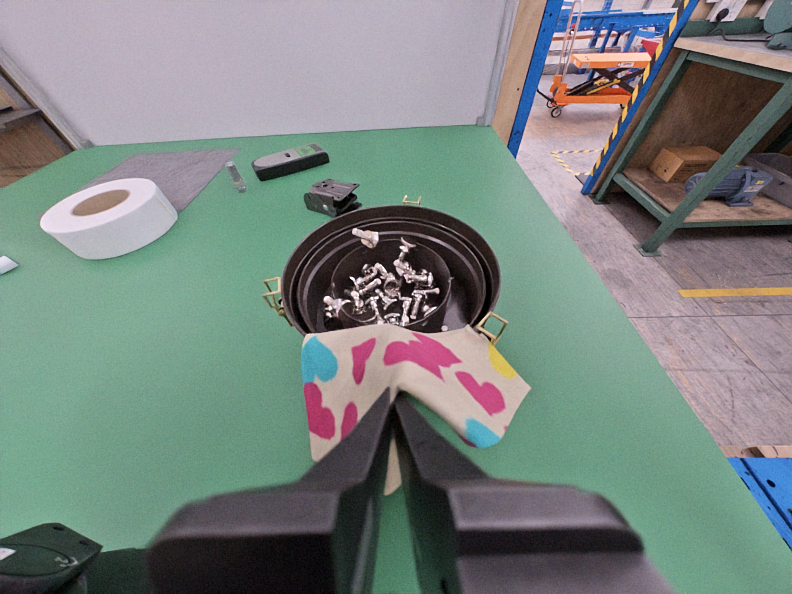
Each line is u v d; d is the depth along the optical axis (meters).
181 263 0.386
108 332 0.310
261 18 0.550
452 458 0.068
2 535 0.193
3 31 0.564
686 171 1.600
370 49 0.587
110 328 0.314
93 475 0.215
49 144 1.073
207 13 0.544
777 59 0.988
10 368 0.285
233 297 0.337
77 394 0.262
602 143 2.642
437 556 0.052
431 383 0.112
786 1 0.988
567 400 0.235
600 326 0.283
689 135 1.711
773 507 0.465
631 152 1.695
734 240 1.627
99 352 0.293
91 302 0.344
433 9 0.539
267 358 0.278
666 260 1.545
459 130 0.677
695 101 1.568
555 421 0.225
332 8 0.539
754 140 1.101
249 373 0.268
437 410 0.101
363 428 0.083
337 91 0.647
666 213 1.480
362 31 0.565
